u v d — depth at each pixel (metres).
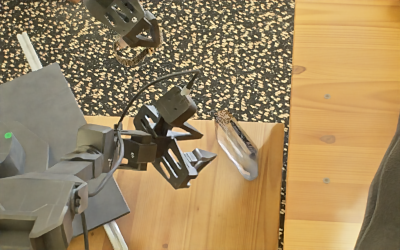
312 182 0.727
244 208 1.242
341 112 0.775
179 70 2.411
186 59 2.437
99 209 1.234
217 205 1.250
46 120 1.356
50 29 2.573
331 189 0.721
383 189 0.583
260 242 1.202
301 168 0.738
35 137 1.323
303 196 0.719
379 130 0.757
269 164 1.290
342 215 0.703
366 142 0.750
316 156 0.745
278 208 1.237
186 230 1.227
